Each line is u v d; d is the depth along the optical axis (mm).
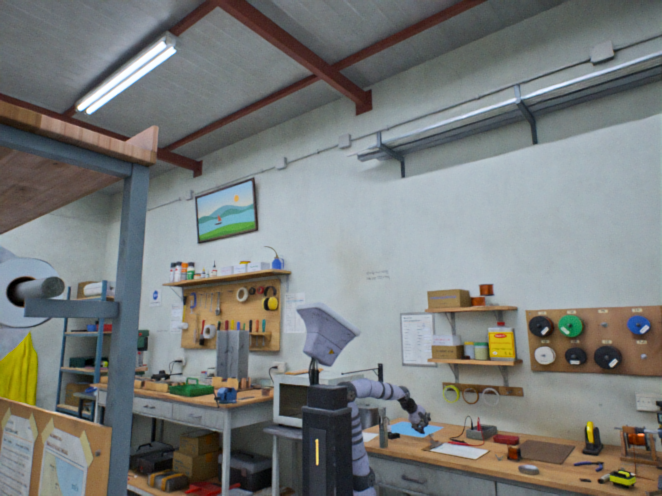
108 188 5171
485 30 2506
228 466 2486
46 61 2735
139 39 2539
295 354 3137
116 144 564
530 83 2349
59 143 527
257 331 3311
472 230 2437
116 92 2907
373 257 2831
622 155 2032
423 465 1795
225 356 3255
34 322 555
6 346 792
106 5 2271
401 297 2660
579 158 2146
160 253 4506
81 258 5088
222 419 2547
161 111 3375
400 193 2770
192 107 3324
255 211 3578
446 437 2068
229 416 2535
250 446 3291
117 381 544
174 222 4420
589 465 1627
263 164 3665
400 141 2563
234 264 3719
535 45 2361
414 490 1807
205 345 3765
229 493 2667
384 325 2707
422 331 2535
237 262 3698
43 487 612
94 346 5078
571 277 2094
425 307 2550
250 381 3094
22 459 674
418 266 2617
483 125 2365
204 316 3832
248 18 2192
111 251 5220
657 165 1942
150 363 4330
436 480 1755
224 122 3482
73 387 4596
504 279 2290
